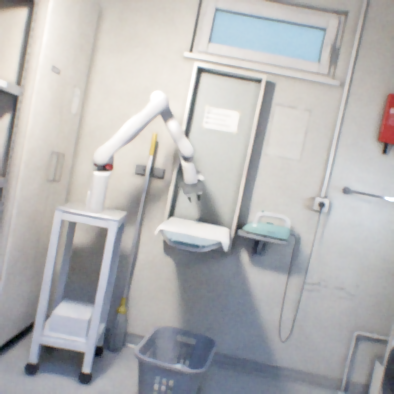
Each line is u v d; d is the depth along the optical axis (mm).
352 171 2920
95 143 3011
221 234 2522
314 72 2955
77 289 3073
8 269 2386
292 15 2940
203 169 2968
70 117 2816
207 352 2695
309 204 2948
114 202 3025
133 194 3014
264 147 2945
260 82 2915
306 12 2955
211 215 2981
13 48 2287
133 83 2974
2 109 2308
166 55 2951
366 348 2977
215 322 3028
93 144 3012
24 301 2683
